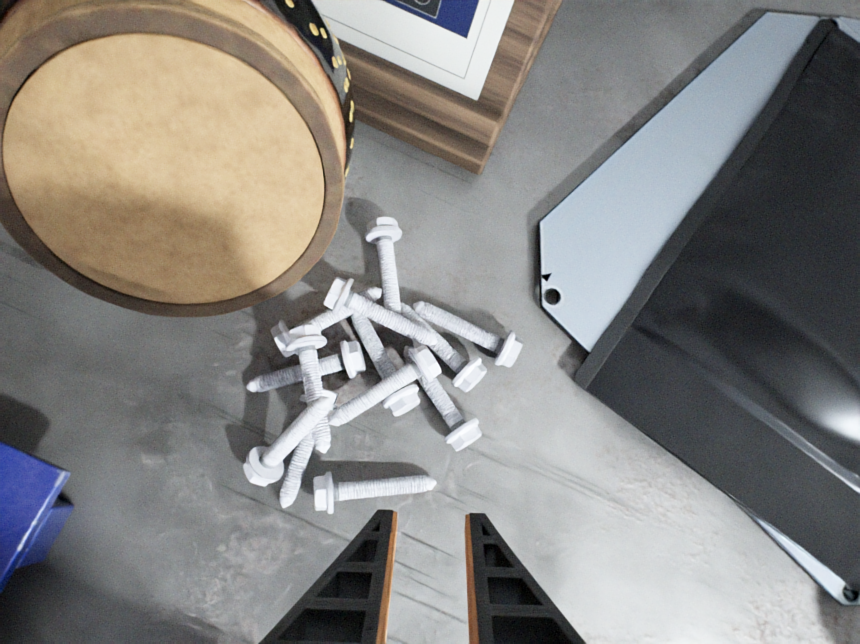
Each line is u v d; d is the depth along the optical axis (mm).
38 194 176
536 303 287
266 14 181
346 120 216
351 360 258
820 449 273
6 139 163
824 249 289
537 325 285
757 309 277
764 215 295
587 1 328
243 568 250
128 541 248
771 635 264
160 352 266
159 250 198
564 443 274
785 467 272
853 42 331
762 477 269
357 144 297
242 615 246
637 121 315
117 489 252
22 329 263
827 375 273
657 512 271
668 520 271
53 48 153
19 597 240
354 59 268
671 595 263
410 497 262
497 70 265
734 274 282
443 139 288
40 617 239
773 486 269
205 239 199
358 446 265
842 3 345
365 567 134
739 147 304
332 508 245
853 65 325
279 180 192
